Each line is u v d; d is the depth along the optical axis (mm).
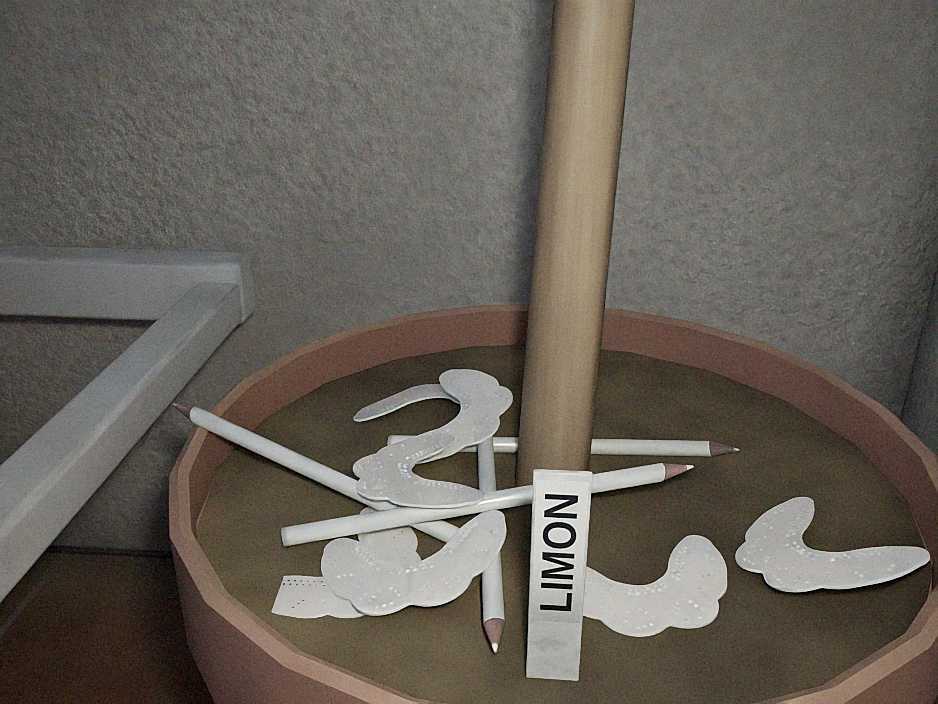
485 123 631
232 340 722
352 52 618
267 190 666
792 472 420
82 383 751
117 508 804
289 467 390
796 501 384
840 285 660
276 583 345
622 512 389
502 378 512
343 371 514
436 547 366
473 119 631
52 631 726
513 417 469
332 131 643
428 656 310
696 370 522
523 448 398
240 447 440
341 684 267
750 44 595
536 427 385
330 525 359
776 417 470
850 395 443
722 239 652
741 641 317
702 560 356
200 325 524
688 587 341
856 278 657
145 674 682
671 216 648
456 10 601
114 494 798
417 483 374
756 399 488
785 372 482
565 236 346
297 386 488
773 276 661
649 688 297
